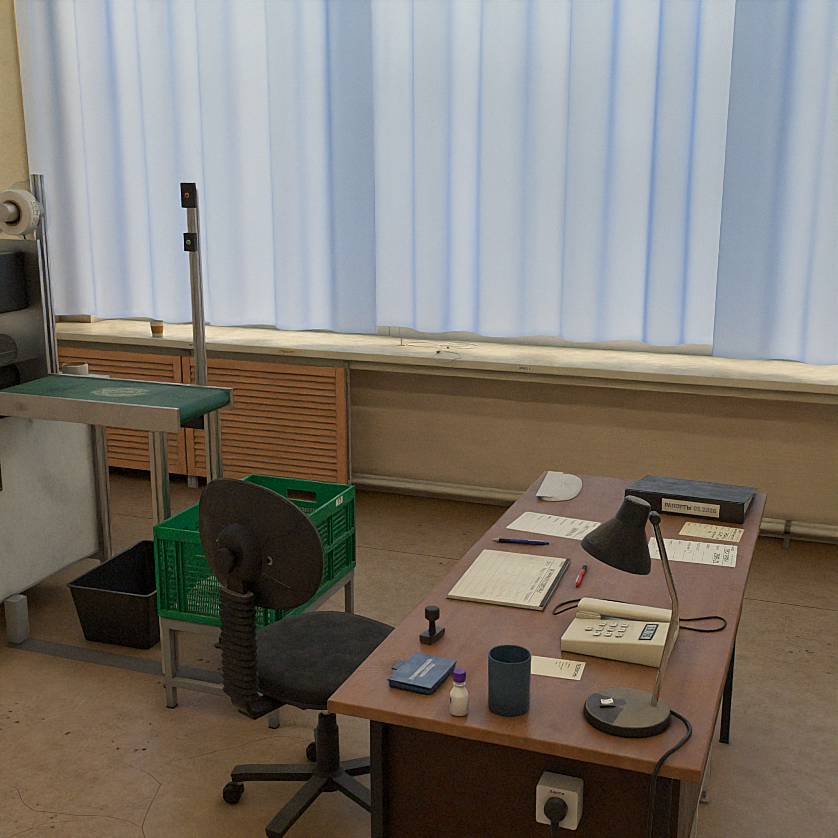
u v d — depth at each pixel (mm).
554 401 5231
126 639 3882
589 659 2122
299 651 2790
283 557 2482
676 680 2039
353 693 1989
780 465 4925
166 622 3396
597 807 1929
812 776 3094
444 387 5415
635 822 1909
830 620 4117
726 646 2179
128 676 3679
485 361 4972
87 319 6078
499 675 1893
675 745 1790
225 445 5816
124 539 4974
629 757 1783
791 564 4672
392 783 2071
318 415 5699
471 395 5374
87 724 3373
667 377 4695
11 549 3896
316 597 3518
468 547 4870
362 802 2794
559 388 5208
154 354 5592
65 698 3533
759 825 2870
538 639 2209
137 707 3475
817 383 4491
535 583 2471
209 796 2996
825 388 4479
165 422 3388
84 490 4252
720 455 5009
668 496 2953
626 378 4759
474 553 2680
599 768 1911
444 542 4932
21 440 3897
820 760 3175
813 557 4753
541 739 1834
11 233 3711
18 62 5673
